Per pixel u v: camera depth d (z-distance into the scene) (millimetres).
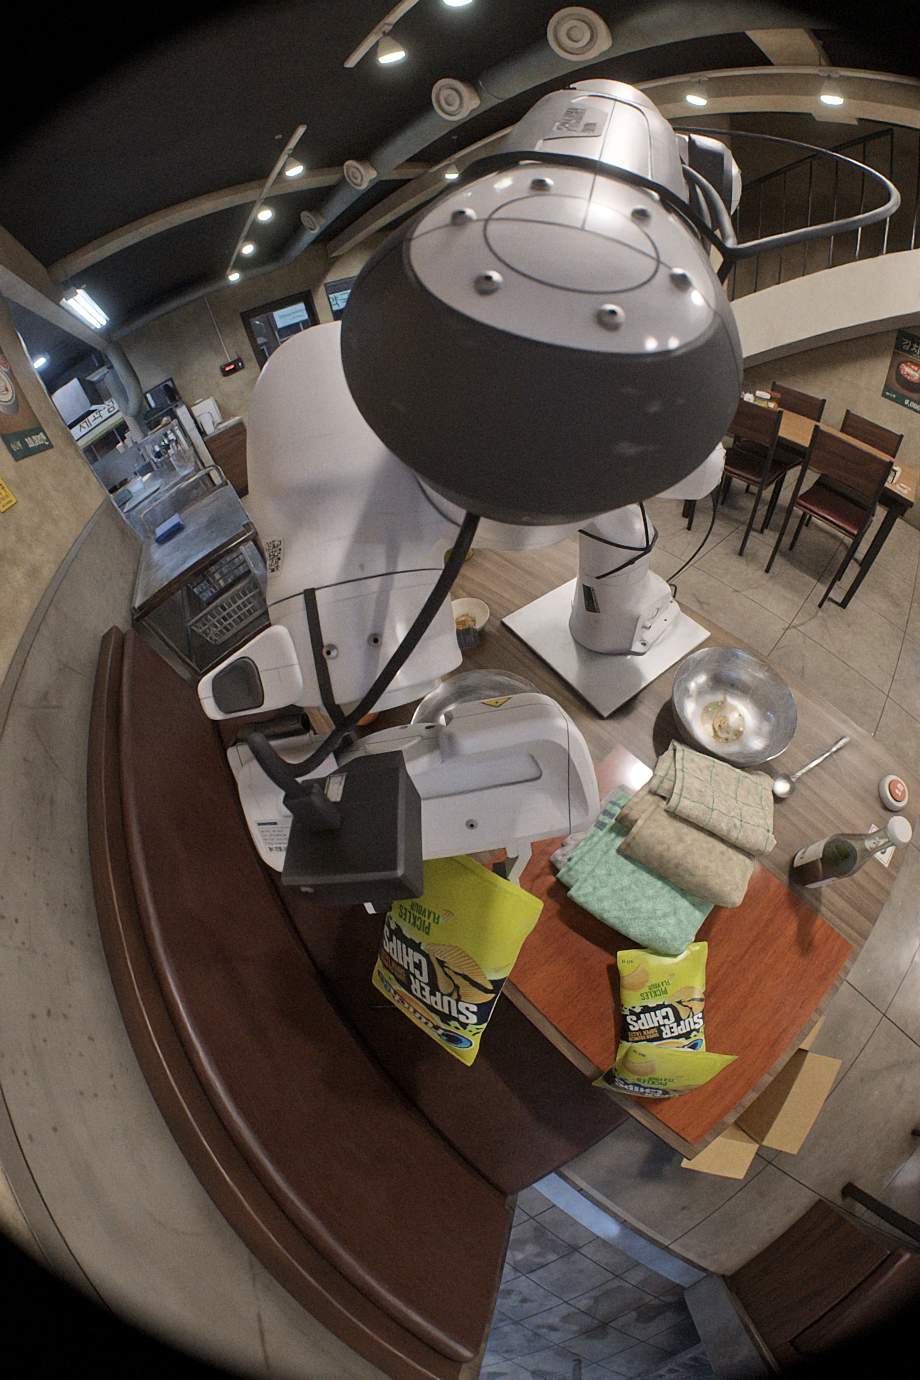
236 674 149
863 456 992
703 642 658
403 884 104
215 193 729
